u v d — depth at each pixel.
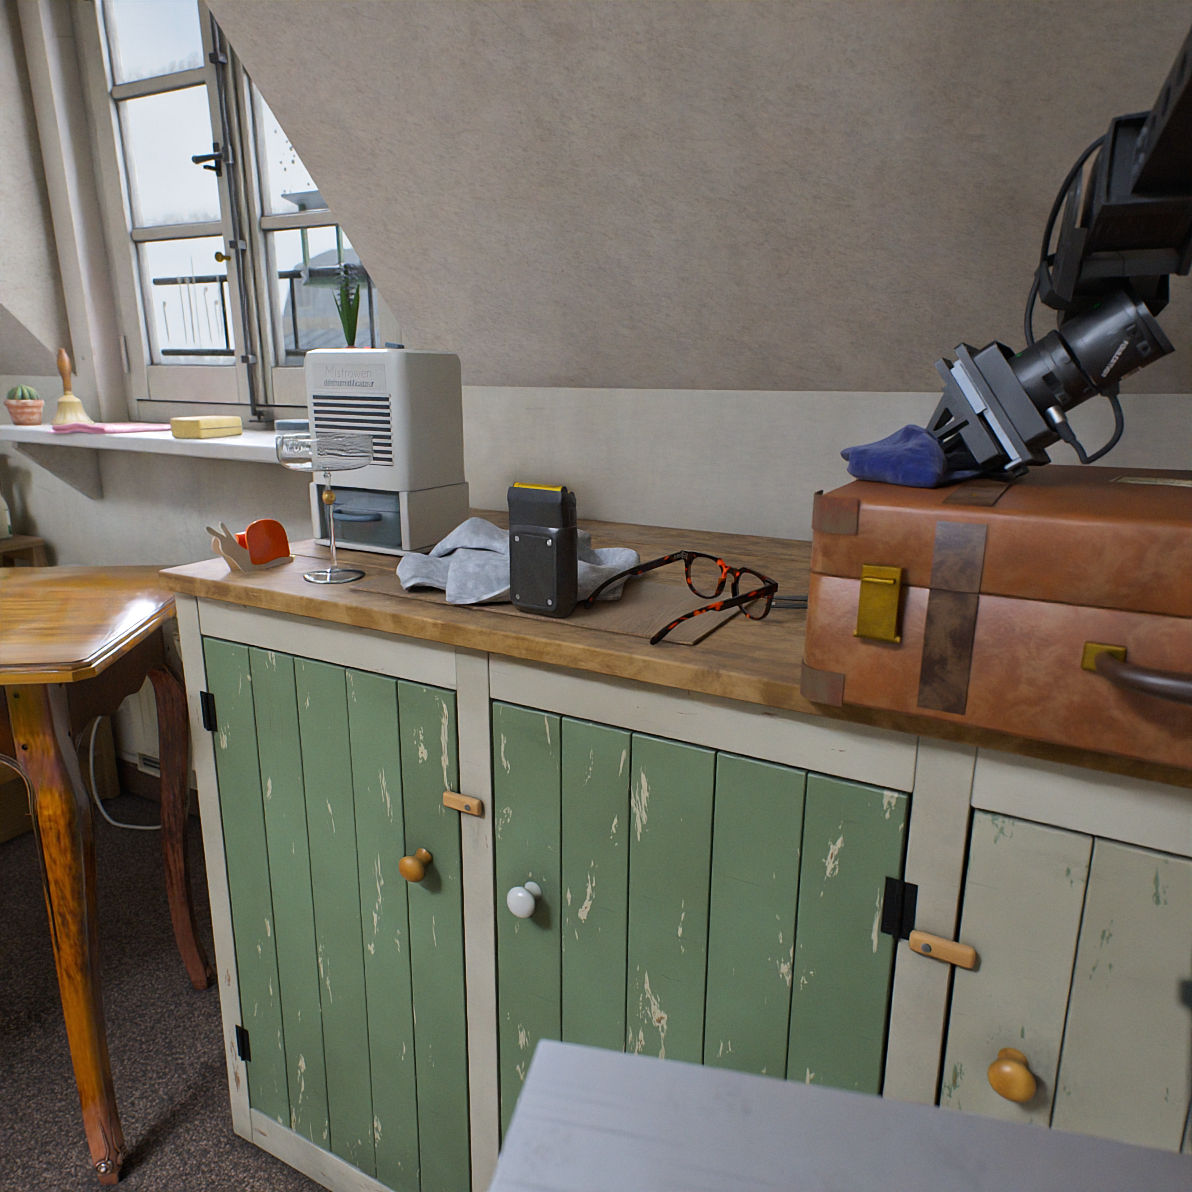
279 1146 1.212
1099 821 0.605
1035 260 0.934
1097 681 0.539
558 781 0.831
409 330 1.416
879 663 0.605
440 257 1.255
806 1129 0.346
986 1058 0.682
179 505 1.925
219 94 1.638
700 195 1.017
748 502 1.280
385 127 1.106
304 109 1.131
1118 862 0.604
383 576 0.993
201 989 1.544
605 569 0.921
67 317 1.966
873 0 0.794
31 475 2.177
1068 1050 0.650
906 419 1.149
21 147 1.848
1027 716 0.564
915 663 0.592
